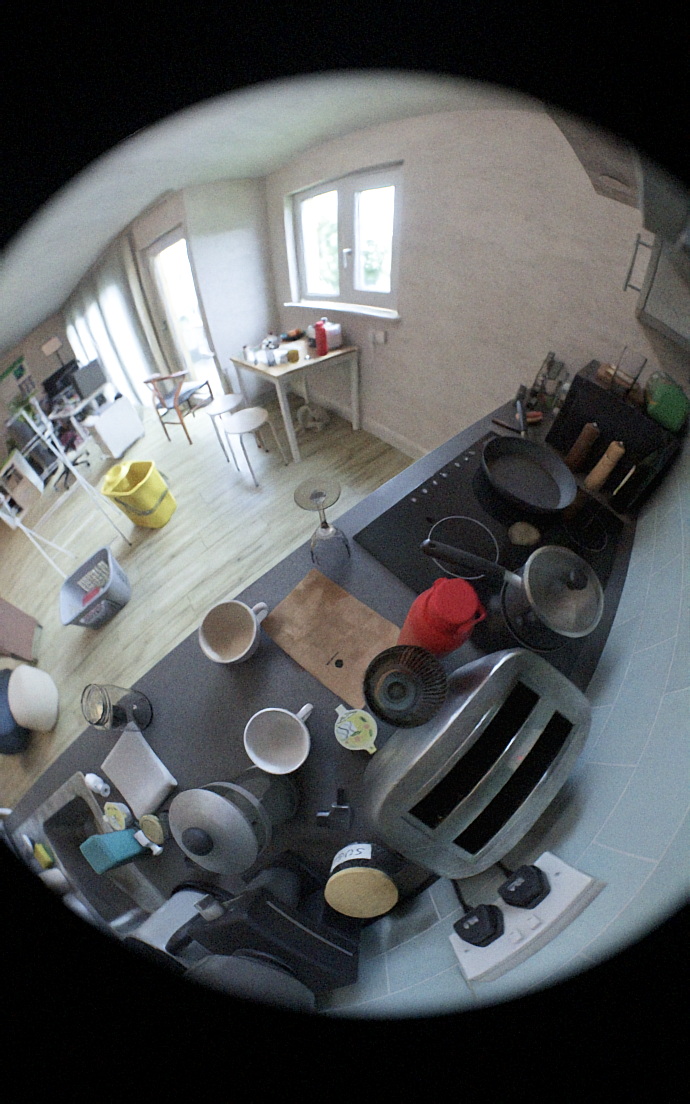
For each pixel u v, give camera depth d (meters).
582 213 0.322
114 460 2.198
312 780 0.315
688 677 0.165
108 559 1.213
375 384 1.852
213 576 1.484
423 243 0.867
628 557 0.538
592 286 0.558
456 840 0.162
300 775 0.318
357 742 0.328
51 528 1.670
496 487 0.593
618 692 0.286
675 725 0.140
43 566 1.420
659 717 0.173
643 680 0.248
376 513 0.591
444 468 0.668
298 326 1.945
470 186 0.478
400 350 1.496
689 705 0.138
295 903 0.163
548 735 0.229
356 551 0.538
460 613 0.232
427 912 0.144
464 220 0.654
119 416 1.952
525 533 0.562
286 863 0.214
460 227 0.696
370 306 1.468
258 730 0.326
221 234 1.042
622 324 0.580
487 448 0.671
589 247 0.433
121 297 1.299
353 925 0.122
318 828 0.269
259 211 1.040
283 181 0.772
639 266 0.343
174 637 1.261
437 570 0.511
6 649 0.645
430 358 1.396
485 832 0.161
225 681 0.391
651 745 0.154
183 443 2.248
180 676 0.386
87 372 1.545
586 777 0.210
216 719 0.354
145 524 1.635
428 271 0.987
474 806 0.168
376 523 0.568
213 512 1.754
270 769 0.277
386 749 0.294
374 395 1.938
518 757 0.191
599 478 0.622
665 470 0.533
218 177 0.537
